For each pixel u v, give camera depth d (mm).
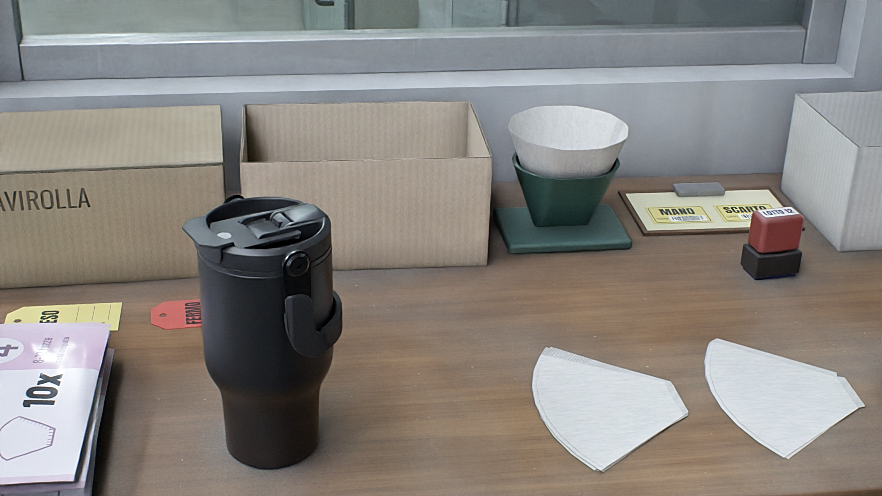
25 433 1017
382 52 1565
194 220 986
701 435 1114
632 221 1496
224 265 960
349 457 1072
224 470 1052
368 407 1139
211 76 1549
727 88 1590
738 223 1487
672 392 1170
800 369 1212
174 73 1540
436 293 1329
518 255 1411
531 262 1397
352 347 1230
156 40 1526
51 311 1275
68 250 1306
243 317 974
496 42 1580
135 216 1302
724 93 1593
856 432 1124
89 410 1053
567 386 1174
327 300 1006
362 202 1335
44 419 1033
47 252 1303
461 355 1222
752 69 1626
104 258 1317
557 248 1415
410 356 1218
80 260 1313
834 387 1186
